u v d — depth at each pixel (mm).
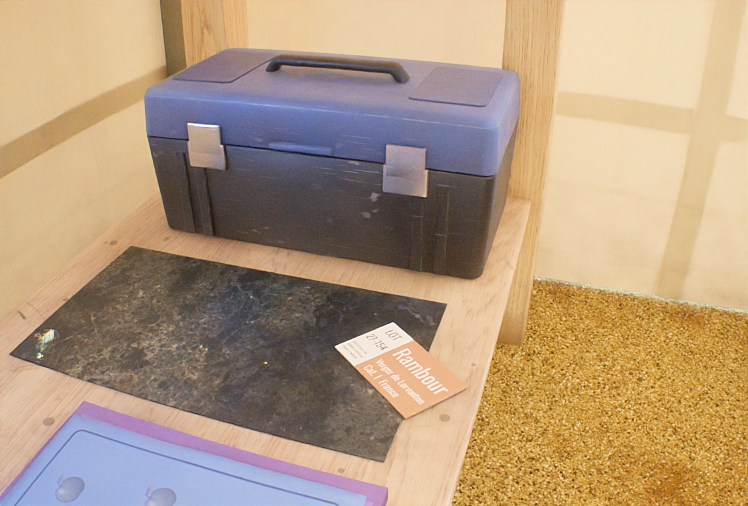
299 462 487
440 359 593
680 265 1067
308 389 555
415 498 460
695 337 1012
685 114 948
